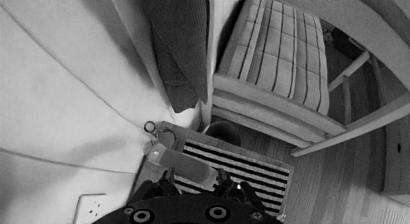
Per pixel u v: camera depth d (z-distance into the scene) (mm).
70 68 149
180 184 431
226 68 905
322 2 200
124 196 413
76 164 212
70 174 202
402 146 795
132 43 244
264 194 411
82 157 221
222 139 1219
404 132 782
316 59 752
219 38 894
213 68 608
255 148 1194
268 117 804
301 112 629
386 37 149
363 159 1092
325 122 601
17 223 104
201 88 310
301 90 705
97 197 273
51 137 153
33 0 61
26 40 78
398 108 259
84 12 128
